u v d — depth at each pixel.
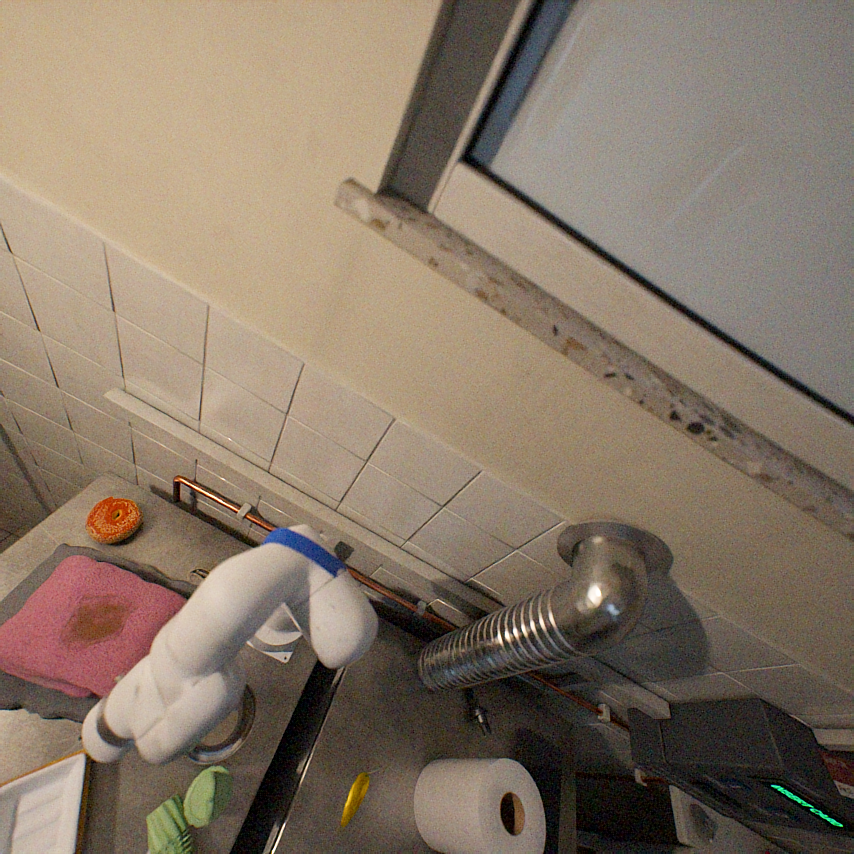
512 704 0.958
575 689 0.937
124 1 0.368
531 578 0.747
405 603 0.916
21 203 0.540
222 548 0.875
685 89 0.342
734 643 0.686
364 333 0.515
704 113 0.347
